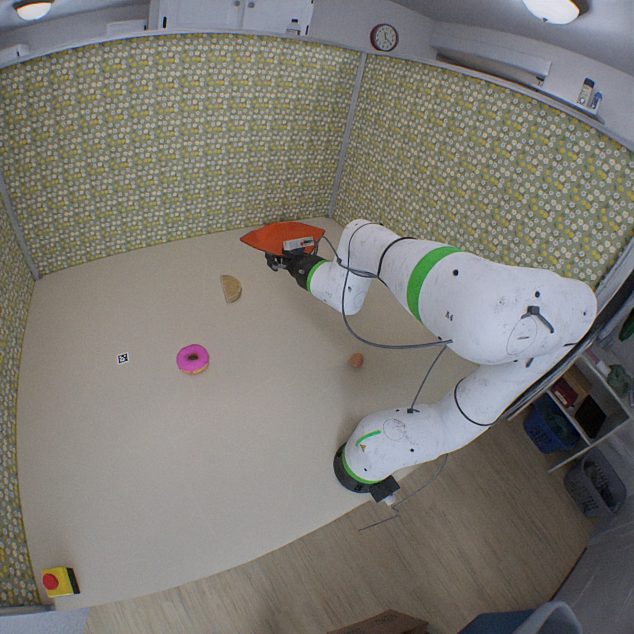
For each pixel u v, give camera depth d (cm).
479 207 91.7
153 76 78.4
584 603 76.5
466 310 30.7
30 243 90.1
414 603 107.1
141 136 92.3
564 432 164.7
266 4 98.3
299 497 68.6
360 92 119.9
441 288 35.0
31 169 73.1
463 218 98.6
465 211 97.0
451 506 147.5
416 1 139.0
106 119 79.9
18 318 78.3
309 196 154.7
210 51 81.9
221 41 80.8
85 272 108.7
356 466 63.9
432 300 36.3
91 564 43.7
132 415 74.2
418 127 101.5
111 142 87.0
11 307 74.0
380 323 116.7
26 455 55.4
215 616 91.7
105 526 51.7
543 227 74.2
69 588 34.8
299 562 118.8
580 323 34.0
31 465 54.2
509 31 130.3
